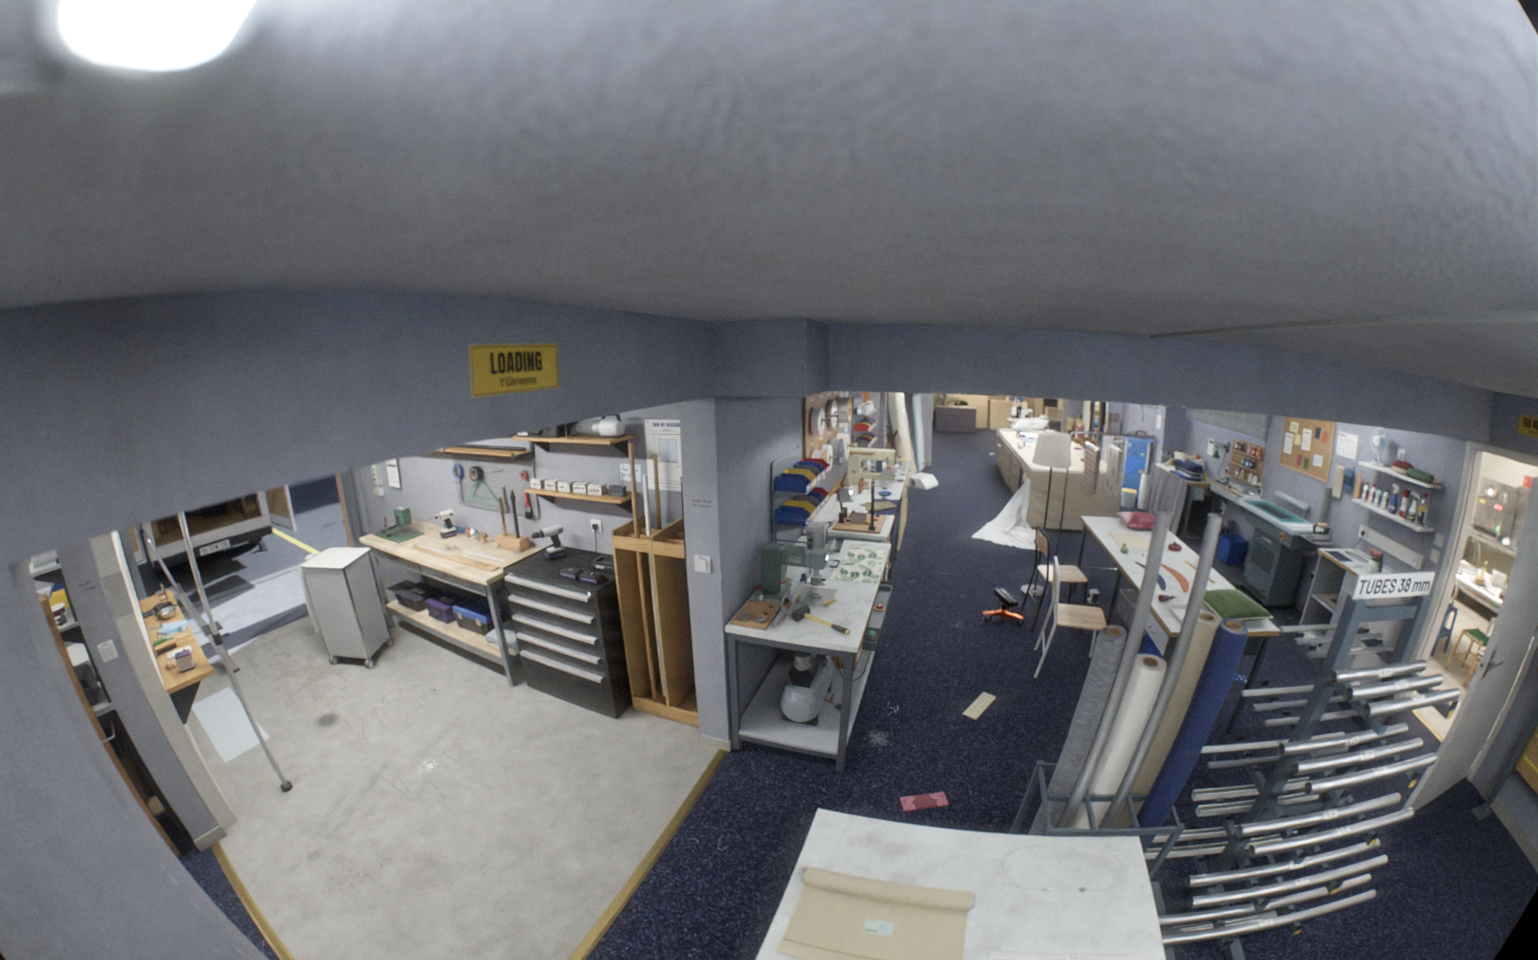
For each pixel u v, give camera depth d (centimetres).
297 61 14.2
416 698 284.0
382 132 24.7
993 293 114.0
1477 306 21.7
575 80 24.1
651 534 287.2
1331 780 56.5
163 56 6.1
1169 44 14.7
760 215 56.8
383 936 114.8
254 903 99.9
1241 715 209.5
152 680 116.2
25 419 20.4
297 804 167.1
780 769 246.3
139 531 318.6
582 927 144.4
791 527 303.9
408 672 312.4
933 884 97.7
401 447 86.4
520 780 226.9
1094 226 49.4
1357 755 57.8
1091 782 120.7
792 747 248.2
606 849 188.3
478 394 104.4
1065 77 21.1
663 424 291.0
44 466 23.6
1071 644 338.3
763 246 73.7
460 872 160.0
